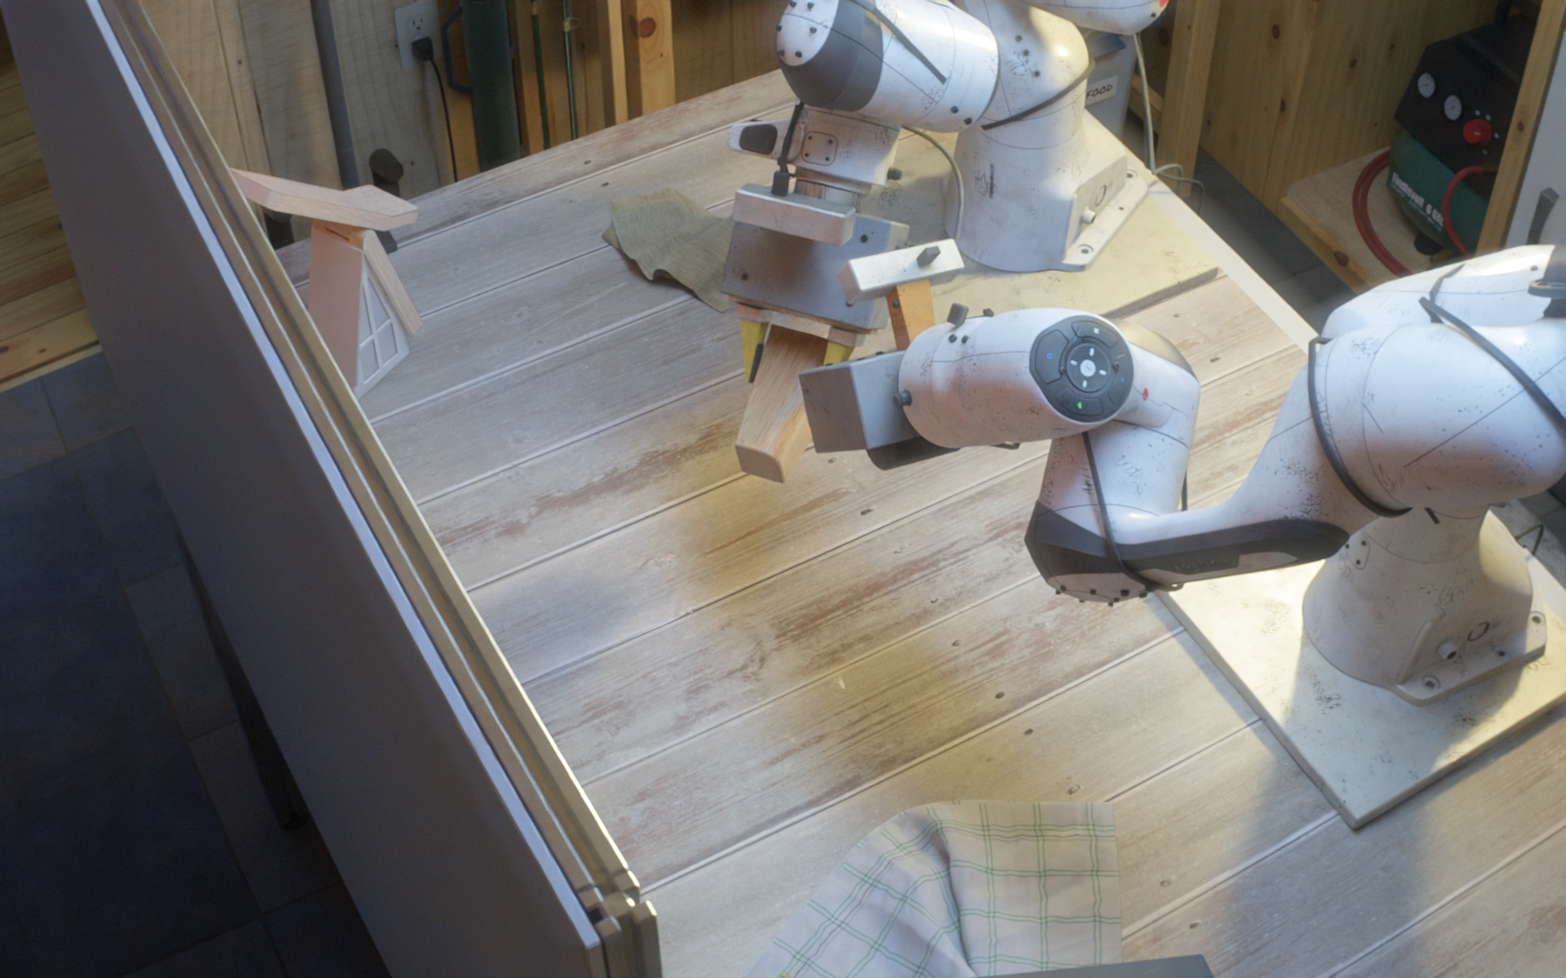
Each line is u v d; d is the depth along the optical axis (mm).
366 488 767
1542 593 1757
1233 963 1519
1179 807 1614
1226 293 2006
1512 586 1643
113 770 2676
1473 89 3066
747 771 1641
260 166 3073
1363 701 1659
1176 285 1994
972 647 1721
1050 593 1758
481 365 1943
